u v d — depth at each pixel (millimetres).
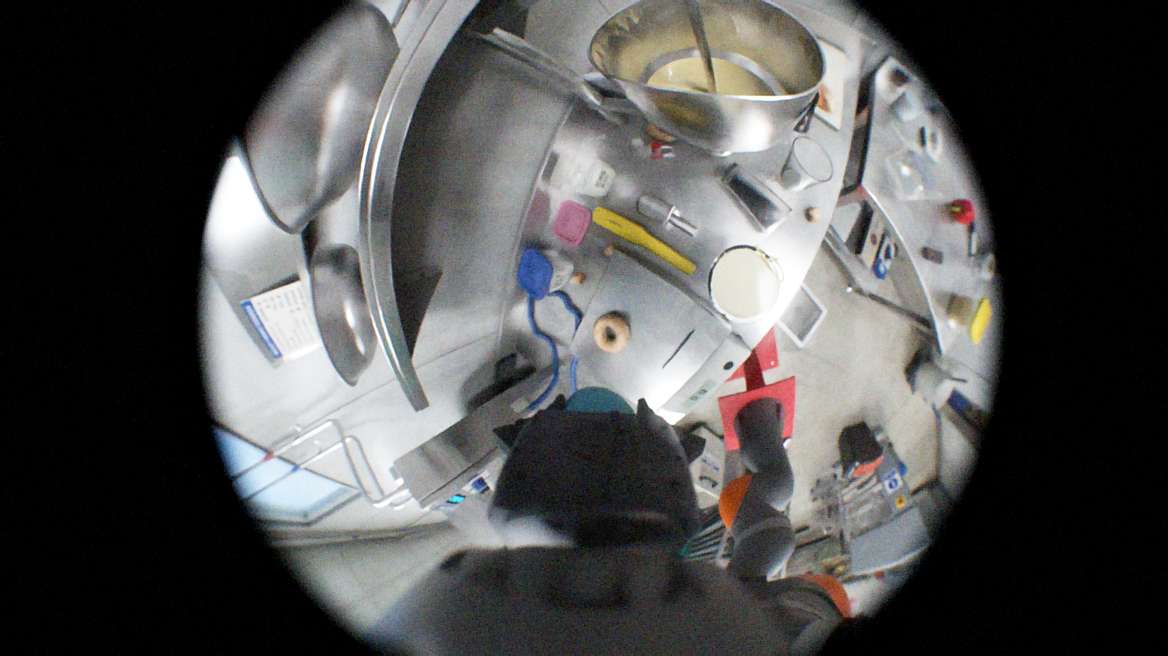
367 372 272
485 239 466
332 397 144
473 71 111
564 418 127
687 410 495
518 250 575
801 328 899
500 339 763
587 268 582
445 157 231
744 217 338
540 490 59
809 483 848
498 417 406
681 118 113
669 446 95
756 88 80
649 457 85
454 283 457
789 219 277
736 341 380
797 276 305
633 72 131
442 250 371
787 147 203
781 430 433
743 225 346
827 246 649
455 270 438
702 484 915
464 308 537
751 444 452
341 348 86
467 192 334
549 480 65
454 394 690
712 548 512
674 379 435
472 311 574
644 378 475
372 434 297
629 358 480
